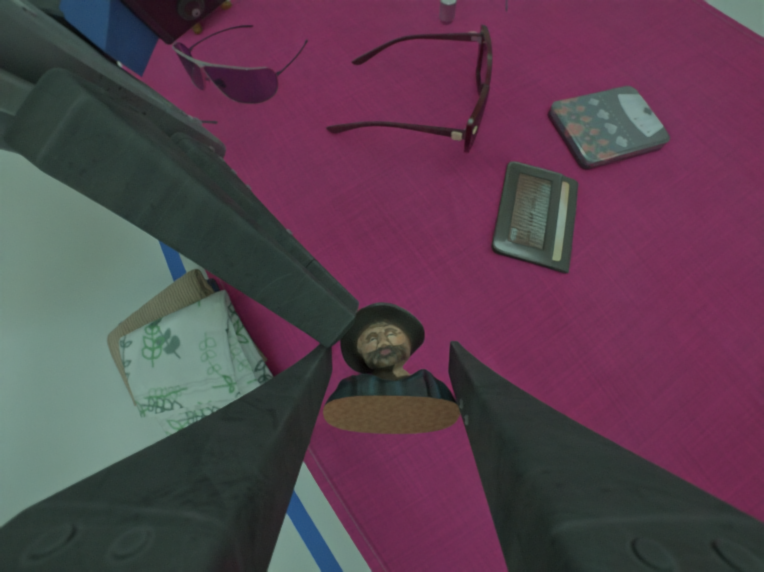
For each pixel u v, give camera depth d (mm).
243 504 57
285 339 306
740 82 364
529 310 302
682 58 379
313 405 117
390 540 255
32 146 89
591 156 323
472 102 369
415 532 256
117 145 95
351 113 373
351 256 325
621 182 333
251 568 57
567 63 383
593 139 329
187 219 110
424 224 330
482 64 386
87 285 334
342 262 323
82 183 96
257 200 165
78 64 97
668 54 382
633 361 283
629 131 331
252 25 428
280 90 390
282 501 78
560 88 372
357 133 364
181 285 296
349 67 394
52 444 289
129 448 285
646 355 284
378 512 262
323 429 283
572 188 328
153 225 108
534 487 60
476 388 106
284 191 348
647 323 292
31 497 277
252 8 443
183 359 276
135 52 135
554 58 386
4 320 328
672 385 275
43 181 379
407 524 258
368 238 329
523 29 403
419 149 354
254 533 60
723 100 358
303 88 388
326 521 263
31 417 297
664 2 408
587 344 290
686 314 292
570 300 302
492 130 357
